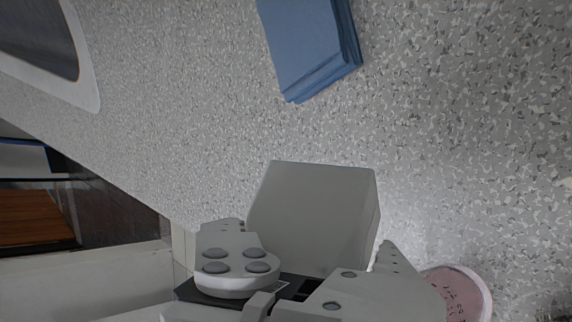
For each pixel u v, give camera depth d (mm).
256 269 112
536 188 223
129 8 454
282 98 337
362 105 286
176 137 467
